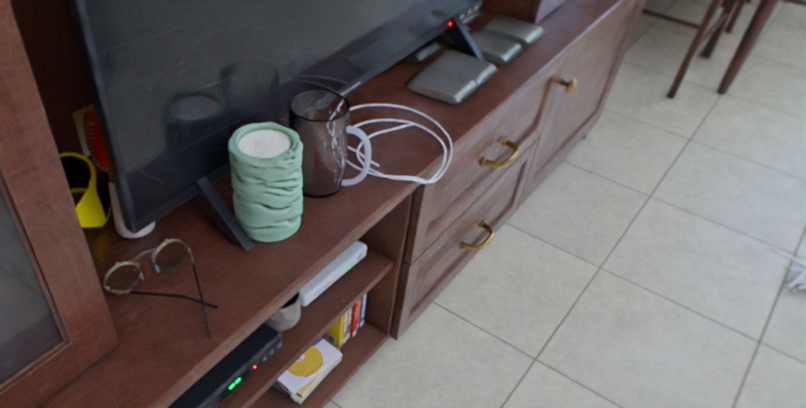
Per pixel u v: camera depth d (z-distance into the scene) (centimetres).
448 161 109.4
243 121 91.4
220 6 77.5
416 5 114.7
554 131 167.7
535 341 152.8
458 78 122.4
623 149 209.3
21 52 51.3
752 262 173.0
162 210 86.7
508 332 154.6
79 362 74.8
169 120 79.7
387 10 107.8
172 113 79.6
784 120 223.2
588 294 163.8
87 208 89.9
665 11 284.7
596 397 142.0
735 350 151.8
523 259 172.4
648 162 204.5
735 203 190.6
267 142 86.9
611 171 200.8
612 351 151.0
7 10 48.8
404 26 114.8
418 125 114.2
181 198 88.6
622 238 178.9
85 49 66.5
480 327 155.5
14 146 54.7
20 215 58.5
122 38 68.6
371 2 102.9
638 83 239.6
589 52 159.7
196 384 99.9
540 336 153.9
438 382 144.1
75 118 106.6
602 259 172.9
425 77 122.5
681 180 198.1
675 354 150.7
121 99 72.3
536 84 135.4
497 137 131.9
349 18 100.1
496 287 165.0
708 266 171.6
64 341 71.5
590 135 214.7
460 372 146.1
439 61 127.0
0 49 49.8
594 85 179.4
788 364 149.2
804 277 166.9
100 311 73.3
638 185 196.0
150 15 70.0
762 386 144.7
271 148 85.9
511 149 145.6
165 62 74.8
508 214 170.2
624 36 182.4
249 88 89.0
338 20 98.1
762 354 151.1
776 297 164.1
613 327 156.2
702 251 175.7
